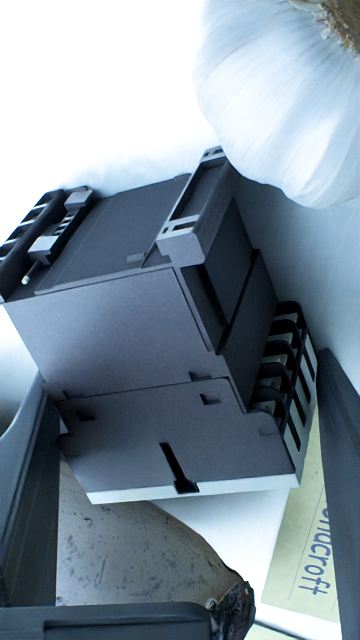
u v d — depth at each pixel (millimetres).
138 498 213
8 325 248
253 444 191
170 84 188
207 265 175
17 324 185
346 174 142
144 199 198
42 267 191
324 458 210
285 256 210
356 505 181
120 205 201
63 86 195
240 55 137
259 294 205
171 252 164
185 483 209
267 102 138
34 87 197
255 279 204
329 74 134
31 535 179
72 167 208
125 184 208
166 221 169
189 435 194
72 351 186
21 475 174
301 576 287
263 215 204
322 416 209
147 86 190
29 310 182
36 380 201
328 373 202
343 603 200
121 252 177
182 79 187
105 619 143
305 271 211
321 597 292
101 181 209
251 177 154
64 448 208
